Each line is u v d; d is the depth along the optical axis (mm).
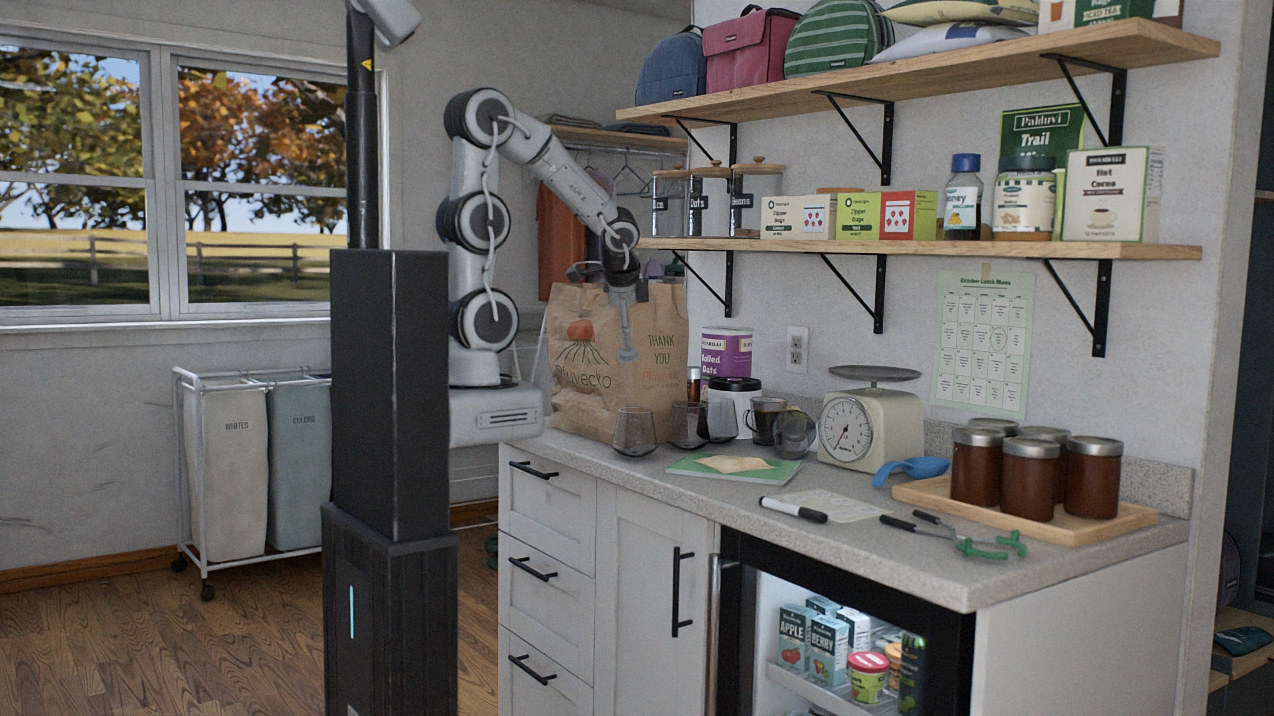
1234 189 1557
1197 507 1600
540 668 2258
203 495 3560
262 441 3693
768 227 2069
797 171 2306
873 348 2146
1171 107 1605
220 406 3592
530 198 4756
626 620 1969
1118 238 1507
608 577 2000
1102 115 1700
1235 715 2165
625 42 4980
